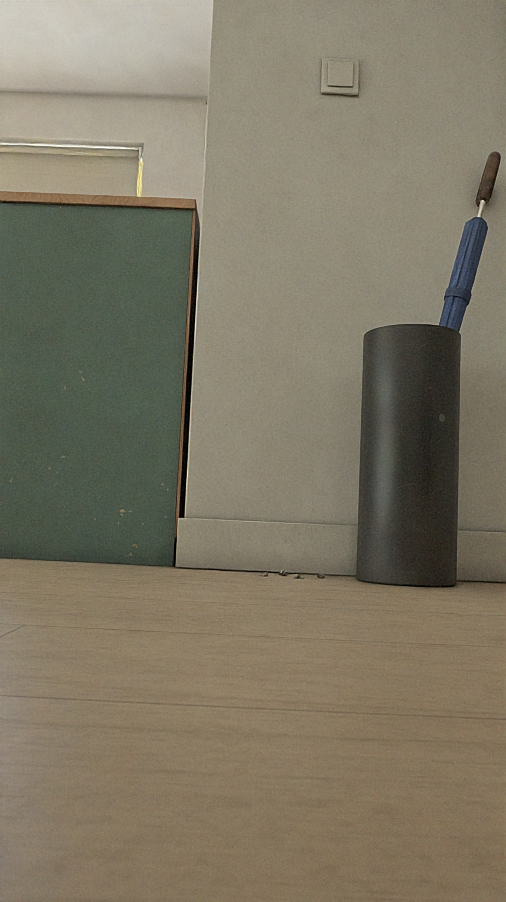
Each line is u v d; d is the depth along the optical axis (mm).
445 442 1286
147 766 282
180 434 1521
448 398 1297
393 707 394
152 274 1554
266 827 230
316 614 796
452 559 1285
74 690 399
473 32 1566
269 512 1465
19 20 3537
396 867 206
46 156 4196
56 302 1548
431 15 1569
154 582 1102
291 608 842
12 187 4172
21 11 3472
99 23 3537
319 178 1533
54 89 4112
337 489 1469
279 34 1565
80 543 1499
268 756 301
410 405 1281
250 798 254
